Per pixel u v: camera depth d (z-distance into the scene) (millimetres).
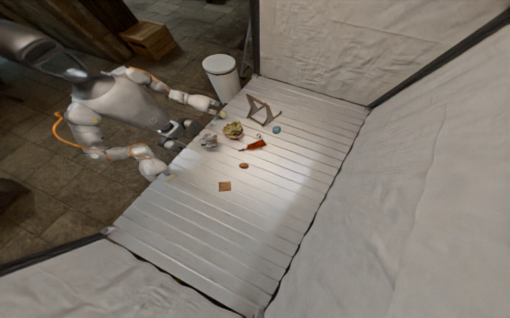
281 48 664
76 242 486
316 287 368
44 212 1353
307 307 351
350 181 531
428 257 215
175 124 814
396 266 243
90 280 415
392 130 495
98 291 399
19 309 307
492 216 186
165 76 1963
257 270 537
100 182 1448
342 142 712
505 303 144
